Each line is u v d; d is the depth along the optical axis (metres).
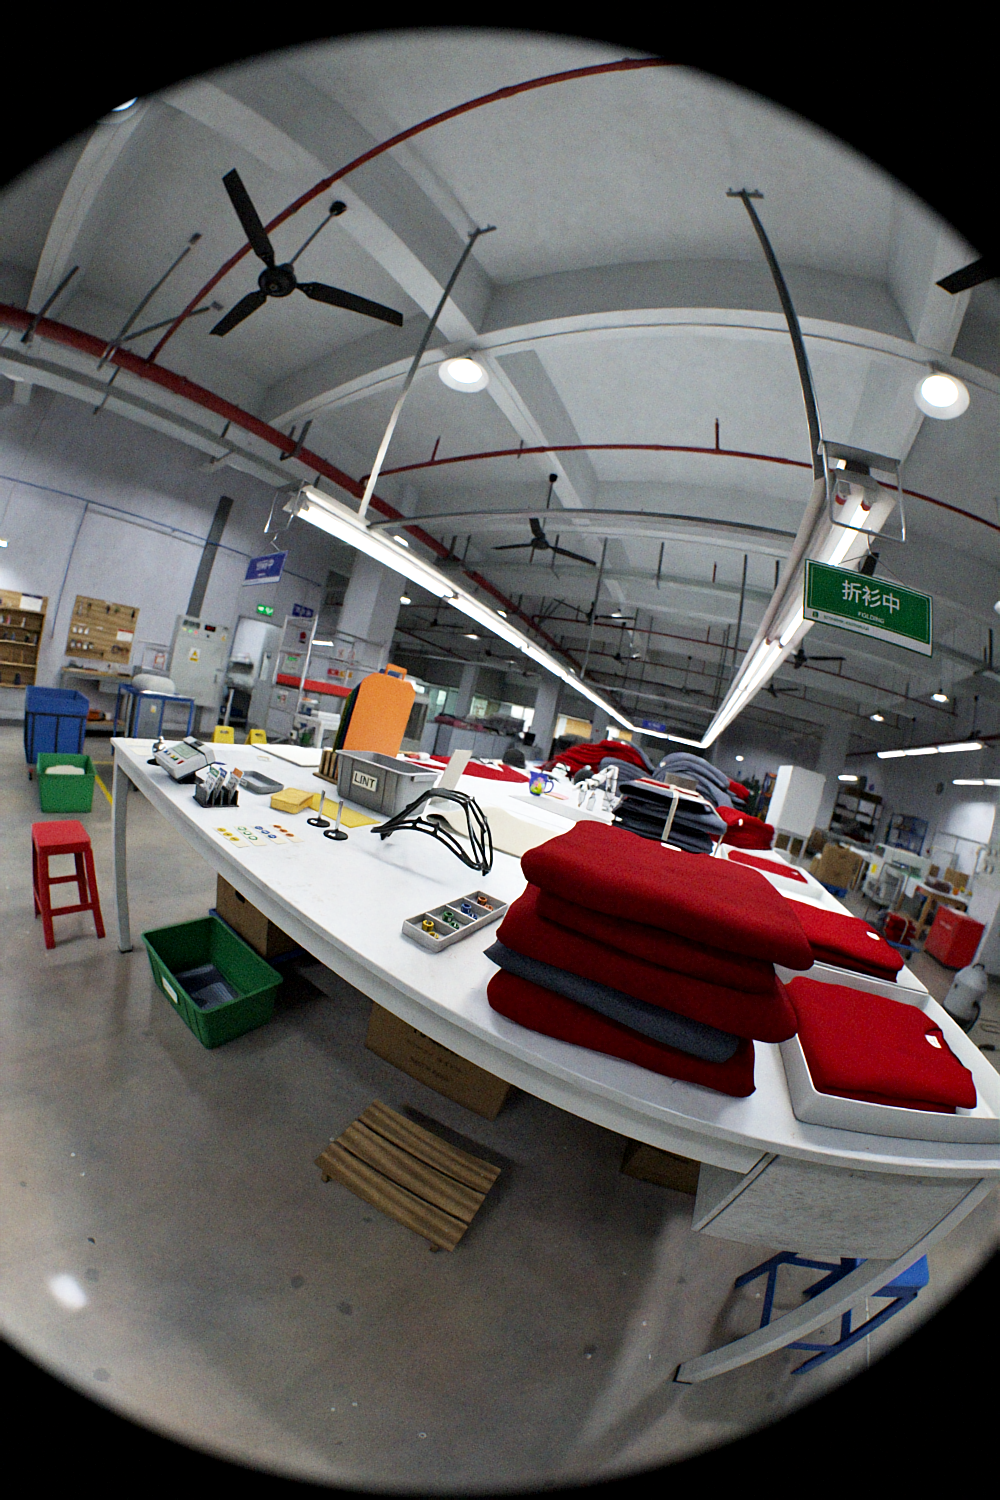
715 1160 0.278
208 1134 0.745
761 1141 0.244
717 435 2.442
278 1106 0.938
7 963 0.892
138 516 4.109
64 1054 0.732
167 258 1.354
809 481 2.962
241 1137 0.781
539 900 0.469
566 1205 0.747
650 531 4.441
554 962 0.428
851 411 1.773
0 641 3.099
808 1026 0.382
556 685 14.330
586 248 1.446
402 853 0.939
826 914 0.756
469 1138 0.986
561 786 3.018
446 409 3.953
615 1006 0.390
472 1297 0.454
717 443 2.453
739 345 1.823
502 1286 0.488
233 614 6.042
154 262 1.344
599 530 4.862
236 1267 0.402
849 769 12.227
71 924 1.292
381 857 0.883
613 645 13.315
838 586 0.540
